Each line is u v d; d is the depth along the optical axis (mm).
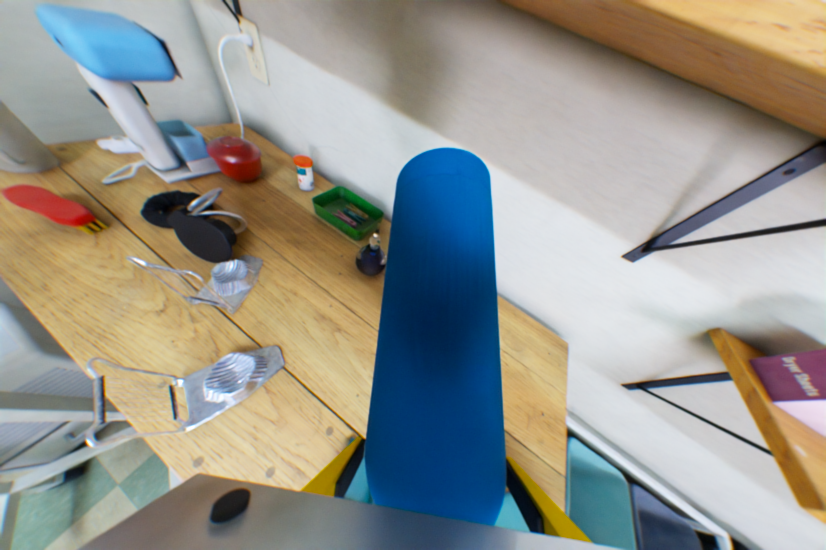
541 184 378
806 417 267
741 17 110
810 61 108
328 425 306
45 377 549
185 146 532
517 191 406
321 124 565
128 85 373
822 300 285
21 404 375
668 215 315
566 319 518
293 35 459
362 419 321
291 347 353
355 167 591
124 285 339
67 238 357
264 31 491
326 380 338
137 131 412
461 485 72
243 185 546
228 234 388
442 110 392
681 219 310
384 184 572
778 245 277
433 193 110
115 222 396
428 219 106
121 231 389
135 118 400
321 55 452
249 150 504
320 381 335
